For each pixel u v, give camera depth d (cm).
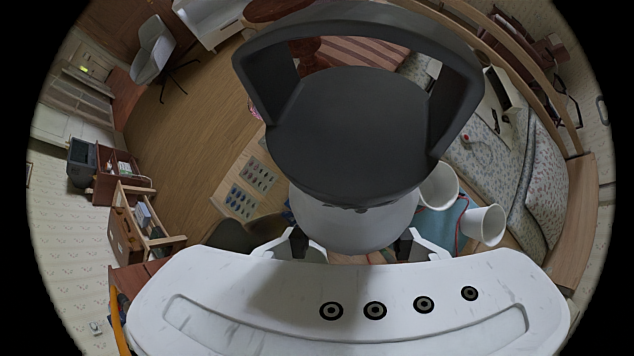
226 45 143.2
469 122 54.8
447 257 7.5
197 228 119.1
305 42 15.1
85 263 33.1
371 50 54.6
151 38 82.4
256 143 38.9
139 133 145.6
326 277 6.7
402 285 5.7
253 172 38.0
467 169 53.3
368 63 53.9
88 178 60.3
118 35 46.8
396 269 6.6
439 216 32.5
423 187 32.8
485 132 53.5
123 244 61.8
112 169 96.7
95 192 67.5
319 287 6.2
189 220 120.8
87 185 63.3
